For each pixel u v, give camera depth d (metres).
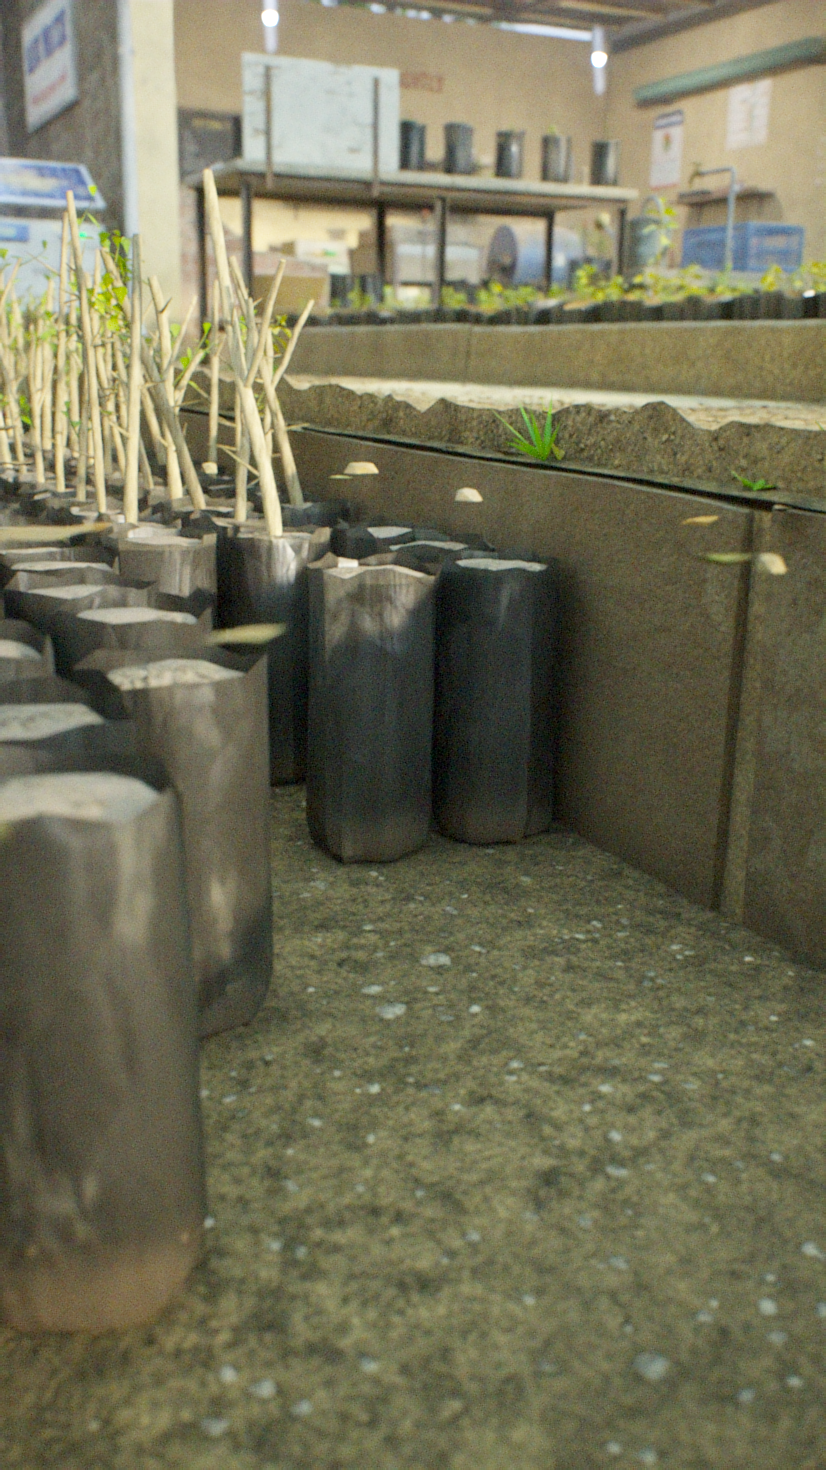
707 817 0.828
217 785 0.628
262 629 0.385
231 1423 0.432
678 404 2.279
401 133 5.383
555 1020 0.696
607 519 0.889
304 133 5.133
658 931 0.806
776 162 10.480
